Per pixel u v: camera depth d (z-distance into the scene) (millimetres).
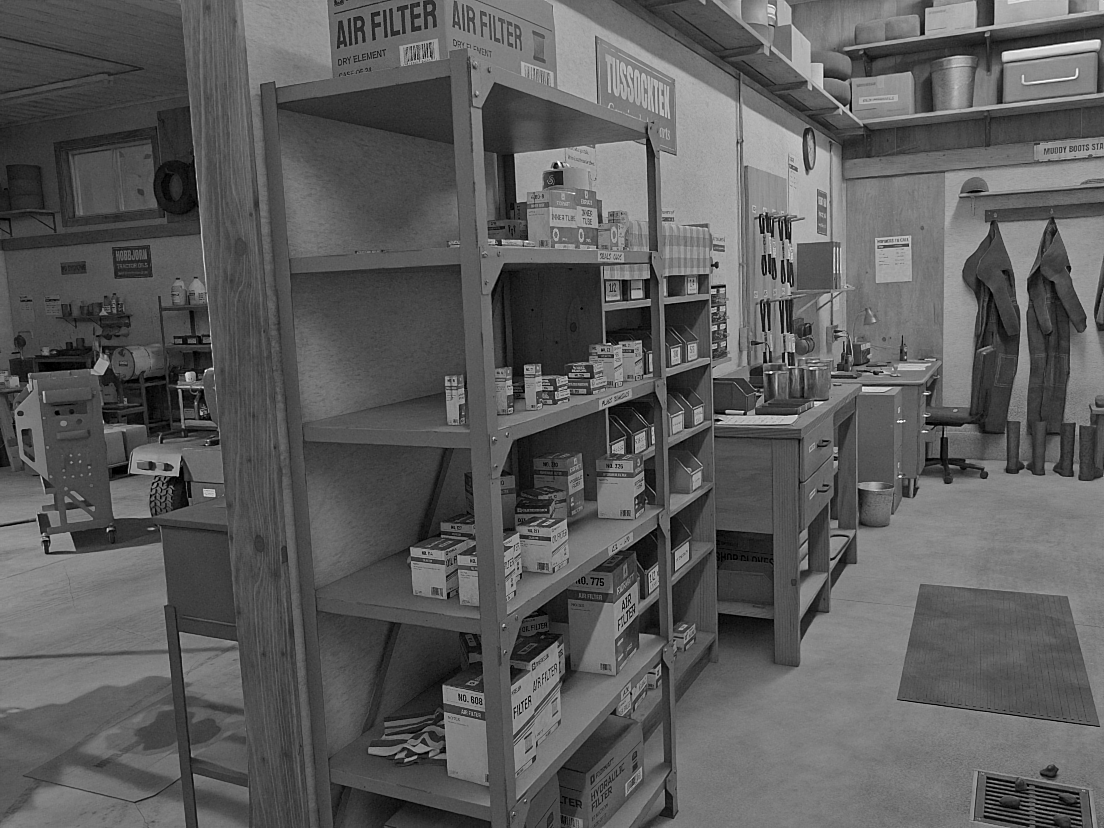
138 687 3614
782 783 2735
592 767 2258
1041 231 6802
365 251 1950
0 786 2912
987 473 6511
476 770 1835
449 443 1687
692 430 3283
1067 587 4273
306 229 1899
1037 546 4909
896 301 7291
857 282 7398
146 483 7649
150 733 3215
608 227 2212
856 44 6918
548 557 1953
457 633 2441
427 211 2281
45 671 3812
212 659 3861
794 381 4190
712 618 3587
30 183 11083
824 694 3299
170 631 2510
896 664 3522
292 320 1801
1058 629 3779
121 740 3174
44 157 11310
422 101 1787
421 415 1911
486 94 1613
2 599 4775
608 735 2415
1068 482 6298
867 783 2715
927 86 6992
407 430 1724
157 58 8744
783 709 3199
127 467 8191
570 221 2014
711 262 4181
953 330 7148
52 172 11284
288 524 1869
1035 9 6342
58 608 4596
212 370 5237
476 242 1602
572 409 1961
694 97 4079
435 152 2306
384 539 2153
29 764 3044
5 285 11897
